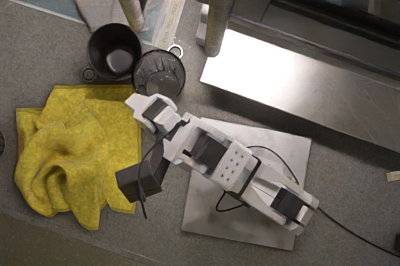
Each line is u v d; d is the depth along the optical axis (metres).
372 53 0.431
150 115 0.702
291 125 0.968
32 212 0.956
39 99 0.965
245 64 0.897
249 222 0.950
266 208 0.706
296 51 0.899
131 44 0.953
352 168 0.966
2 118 0.963
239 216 0.950
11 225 1.855
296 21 0.419
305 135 0.968
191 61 0.972
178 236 0.956
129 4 0.353
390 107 0.896
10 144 0.961
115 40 0.950
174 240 0.956
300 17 0.407
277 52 0.898
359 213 0.962
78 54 0.970
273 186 0.790
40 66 0.968
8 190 0.957
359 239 0.960
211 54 0.409
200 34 0.910
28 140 0.938
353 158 0.967
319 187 0.963
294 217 0.730
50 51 0.970
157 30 0.973
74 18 0.972
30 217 0.955
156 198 0.959
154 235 0.956
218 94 0.969
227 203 0.951
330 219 0.961
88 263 1.852
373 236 0.960
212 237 0.957
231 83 0.895
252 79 0.896
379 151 0.968
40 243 1.853
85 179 0.910
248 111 0.968
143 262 0.954
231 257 0.956
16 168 0.923
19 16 0.972
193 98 0.968
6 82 0.966
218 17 0.307
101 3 0.955
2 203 0.956
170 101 0.711
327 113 0.894
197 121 0.677
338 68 0.898
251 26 0.860
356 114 0.895
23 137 0.942
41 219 0.955
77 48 0.970
